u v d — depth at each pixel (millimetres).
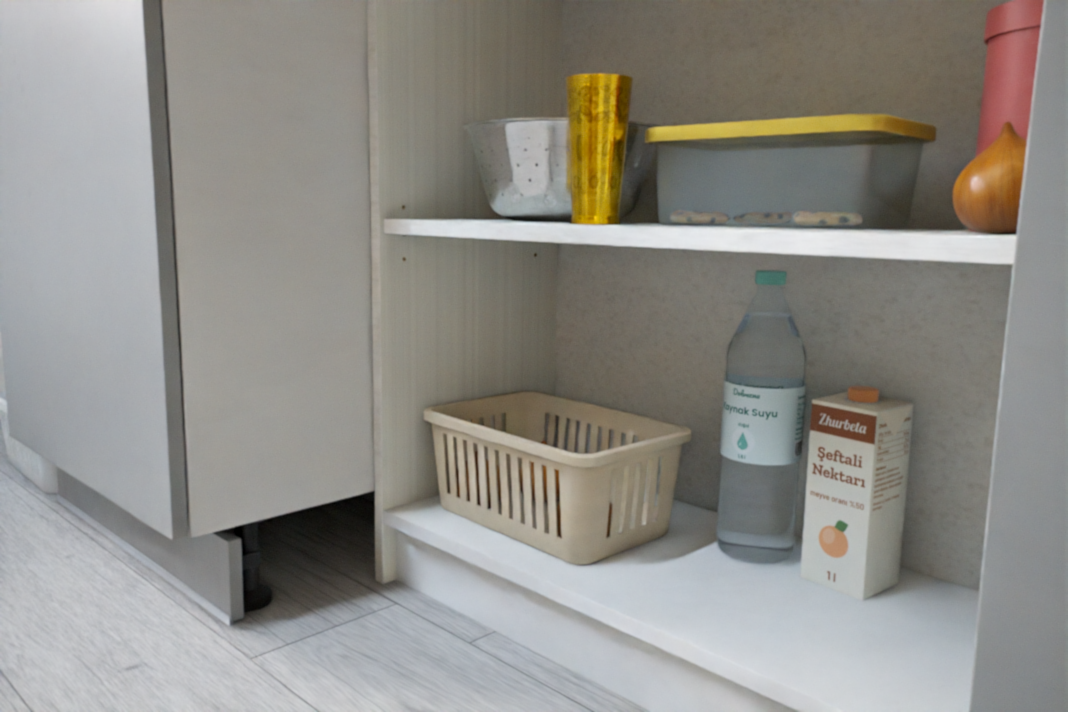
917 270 923
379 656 954
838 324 990
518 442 972
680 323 1144
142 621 1028
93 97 977
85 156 1014
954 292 899
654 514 1074
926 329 923
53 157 1091
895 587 916
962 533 919
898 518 906
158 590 1110
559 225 857
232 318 966
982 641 356
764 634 808
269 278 991
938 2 883
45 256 1154
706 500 1144
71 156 1046
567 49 1234
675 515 1118
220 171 936
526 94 1205
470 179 1154
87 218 1031
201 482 965
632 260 1190
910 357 937
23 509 1397
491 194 1012
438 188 1118
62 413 1172
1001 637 351
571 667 930
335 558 1216
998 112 693
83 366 1095
